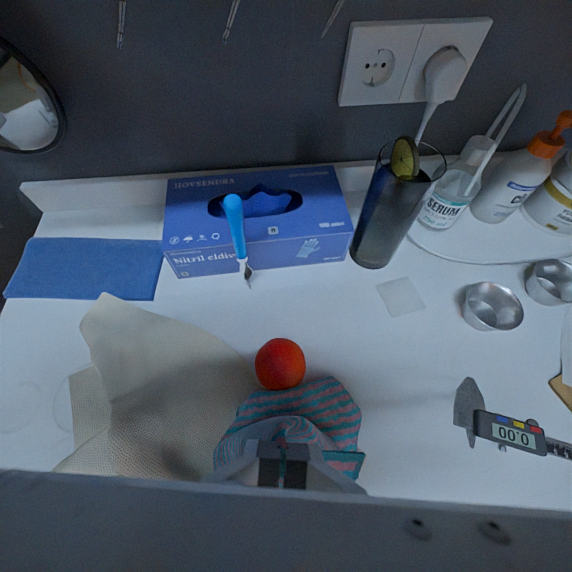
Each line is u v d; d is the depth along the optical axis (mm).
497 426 298
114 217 459
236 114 373
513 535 67
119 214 462
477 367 341
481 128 424
